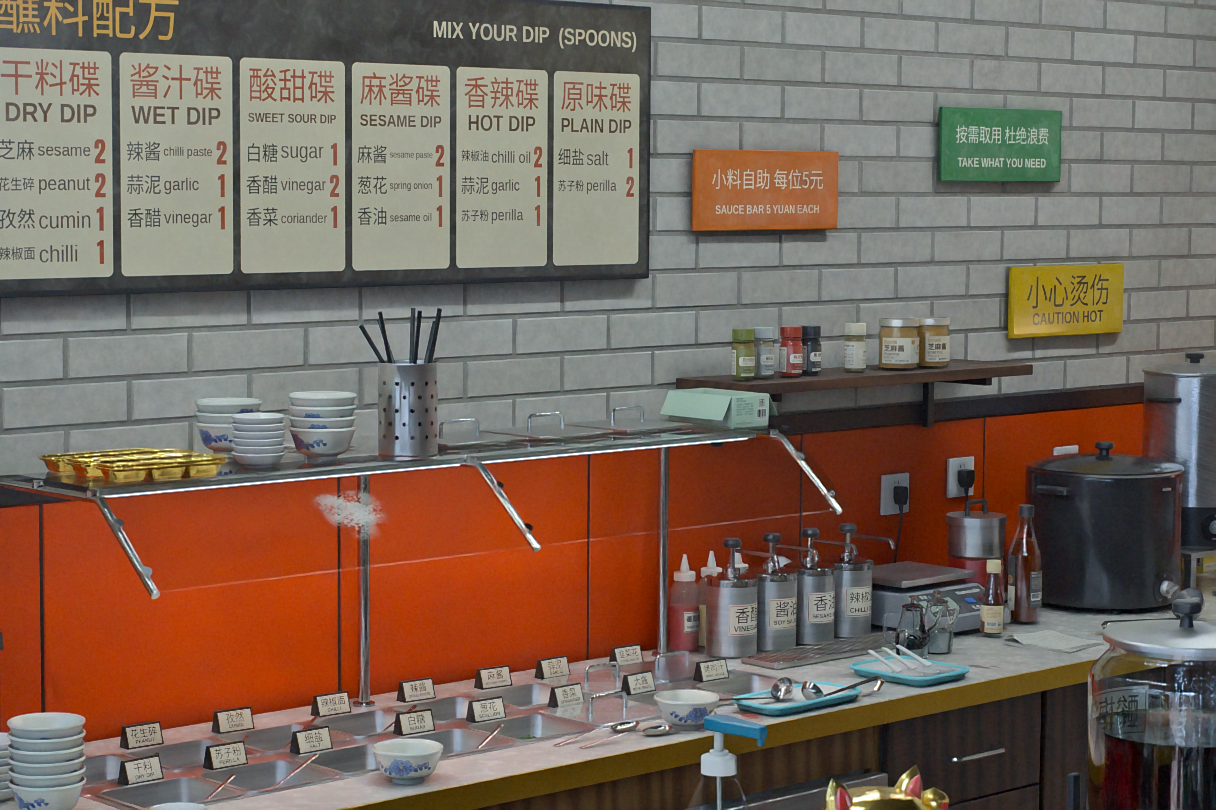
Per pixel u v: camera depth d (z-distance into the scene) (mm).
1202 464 5911
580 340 5030
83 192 4229
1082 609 5714
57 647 4287
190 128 4360
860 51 5522
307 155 4527
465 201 4775
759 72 5315
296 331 4571
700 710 4422
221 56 4392
